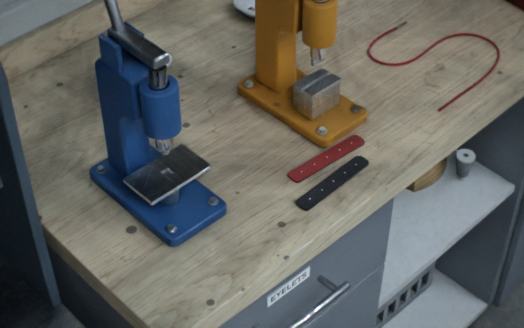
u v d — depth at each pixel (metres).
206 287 1.100
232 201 1.212
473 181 1.817
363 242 1.332
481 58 1.457
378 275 1.436
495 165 1.827
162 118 1.073
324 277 1.281
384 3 1.581
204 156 1.279
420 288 2.056
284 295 1.237
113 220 1.186
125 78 1.079
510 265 1.965
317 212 1.195
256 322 1.219
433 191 1.796
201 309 1.075
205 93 1.387
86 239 1.160
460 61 1.450
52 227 1.176
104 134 1.316
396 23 1.533
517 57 1.461
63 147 1.296
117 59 1.070
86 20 1.475
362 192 1.223
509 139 1.760
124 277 1.112
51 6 1.436
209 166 1.172
